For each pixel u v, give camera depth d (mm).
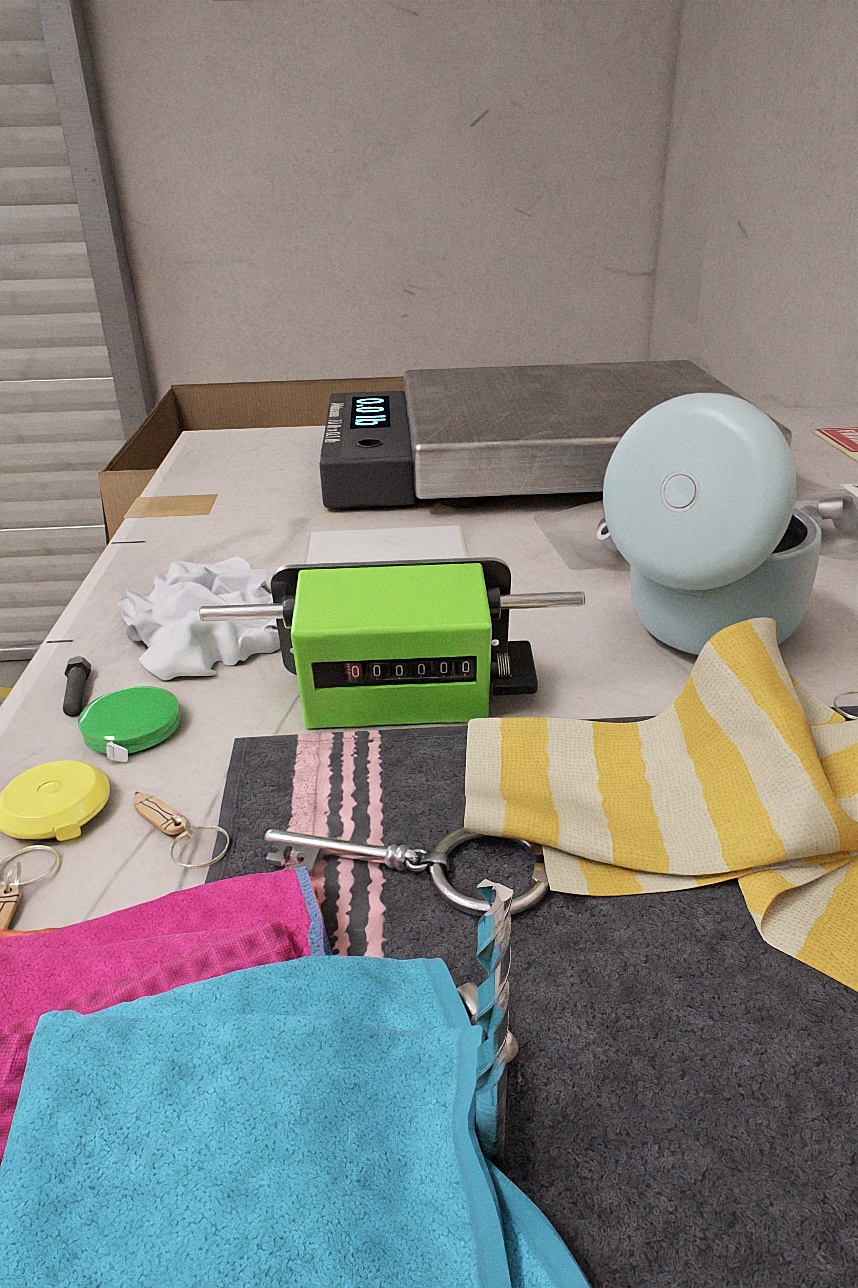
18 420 2005
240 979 262
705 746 385
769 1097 269
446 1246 222
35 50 1675
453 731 439
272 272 1938
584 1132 261
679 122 1782
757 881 337
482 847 367
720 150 1578
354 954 320
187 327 1985
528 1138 260
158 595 549
